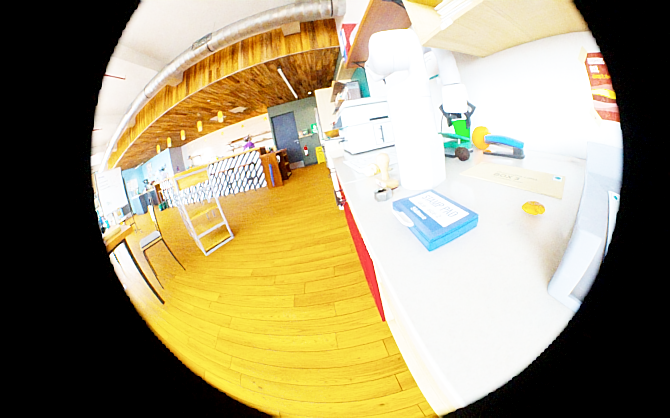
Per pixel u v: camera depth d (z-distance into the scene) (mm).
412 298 98
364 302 739
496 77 397
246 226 1913
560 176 138
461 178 304
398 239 183
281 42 2369
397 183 341
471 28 241
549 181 149
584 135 108
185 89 1978
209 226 1398
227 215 2372
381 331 522
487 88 455
